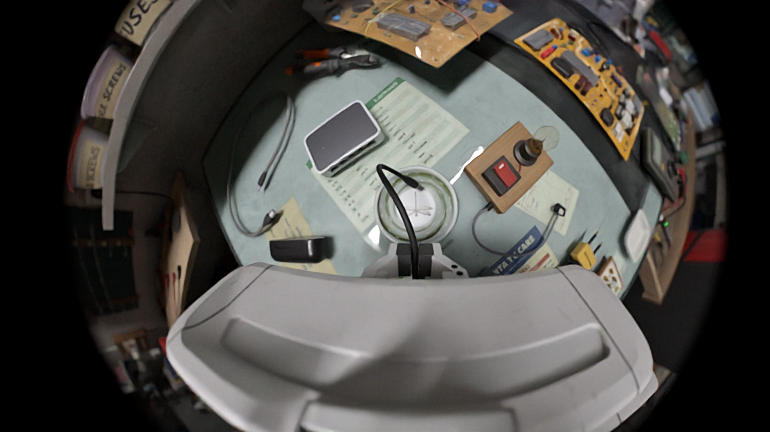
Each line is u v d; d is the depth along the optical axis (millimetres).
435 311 58
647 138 128
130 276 188
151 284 293
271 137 295
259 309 55
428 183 215
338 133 229
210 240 540
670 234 157
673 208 158
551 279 62
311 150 234
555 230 198
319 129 235
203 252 530
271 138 295
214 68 227
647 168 137
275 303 59
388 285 73
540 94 214
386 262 102
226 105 320
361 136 222
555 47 185
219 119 328
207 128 311
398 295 67
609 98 168
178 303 262
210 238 535
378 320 56
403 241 205
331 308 60
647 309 187
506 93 226
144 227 234
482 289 66
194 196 360
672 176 99
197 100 241
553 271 67
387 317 57
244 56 267
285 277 75
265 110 309
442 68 247
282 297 63
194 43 147
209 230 511
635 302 251
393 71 261
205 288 640
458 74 241
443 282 73
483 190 196
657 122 130
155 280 312
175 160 269
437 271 104
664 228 165
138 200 195
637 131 153
